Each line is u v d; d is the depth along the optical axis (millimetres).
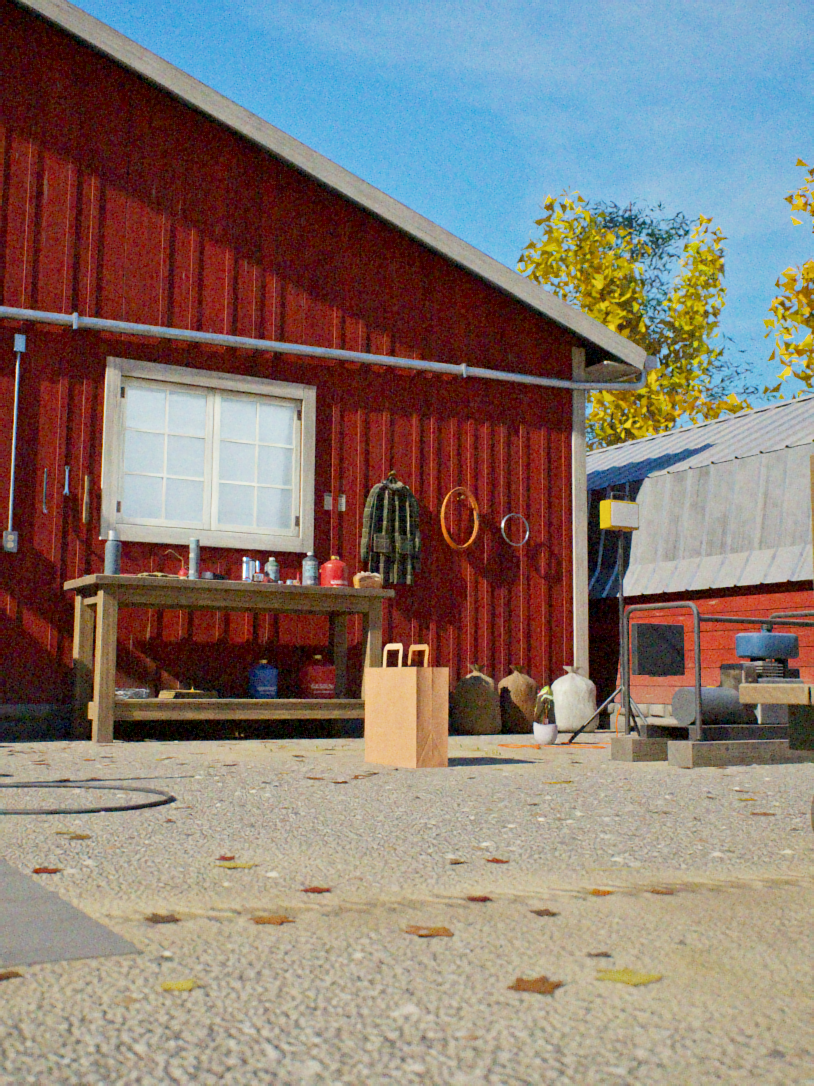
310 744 6280
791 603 7539
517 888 1899
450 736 7287
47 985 1269
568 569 8659
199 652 7212
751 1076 992
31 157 6996
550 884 1939
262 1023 1134
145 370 7193
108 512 6994
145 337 7242
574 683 8030
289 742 6435
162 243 7351
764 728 5031
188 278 7419
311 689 7029
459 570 8199
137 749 5680
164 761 4844
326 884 1921
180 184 7456
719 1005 1212
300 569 7602
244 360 7553
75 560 6895
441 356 8302
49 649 6765
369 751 4929
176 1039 1081
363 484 7884
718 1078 986
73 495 6927
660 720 8252
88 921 1595
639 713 6463
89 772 4227
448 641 8098
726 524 8206
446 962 1390
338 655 7437
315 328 7830
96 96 7233
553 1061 1027
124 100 7326
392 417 8055
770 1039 1096
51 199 7037
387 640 7856
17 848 2300
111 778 3975
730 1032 1117
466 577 8222
